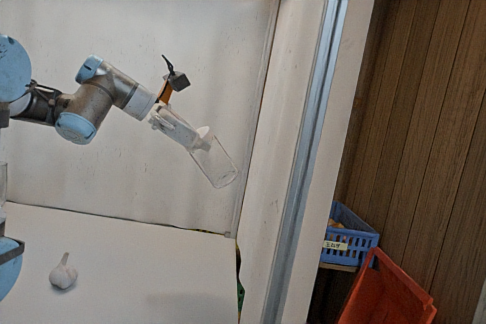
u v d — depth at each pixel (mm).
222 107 1144
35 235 940
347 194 1931
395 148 1476
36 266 791
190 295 785
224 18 1093
